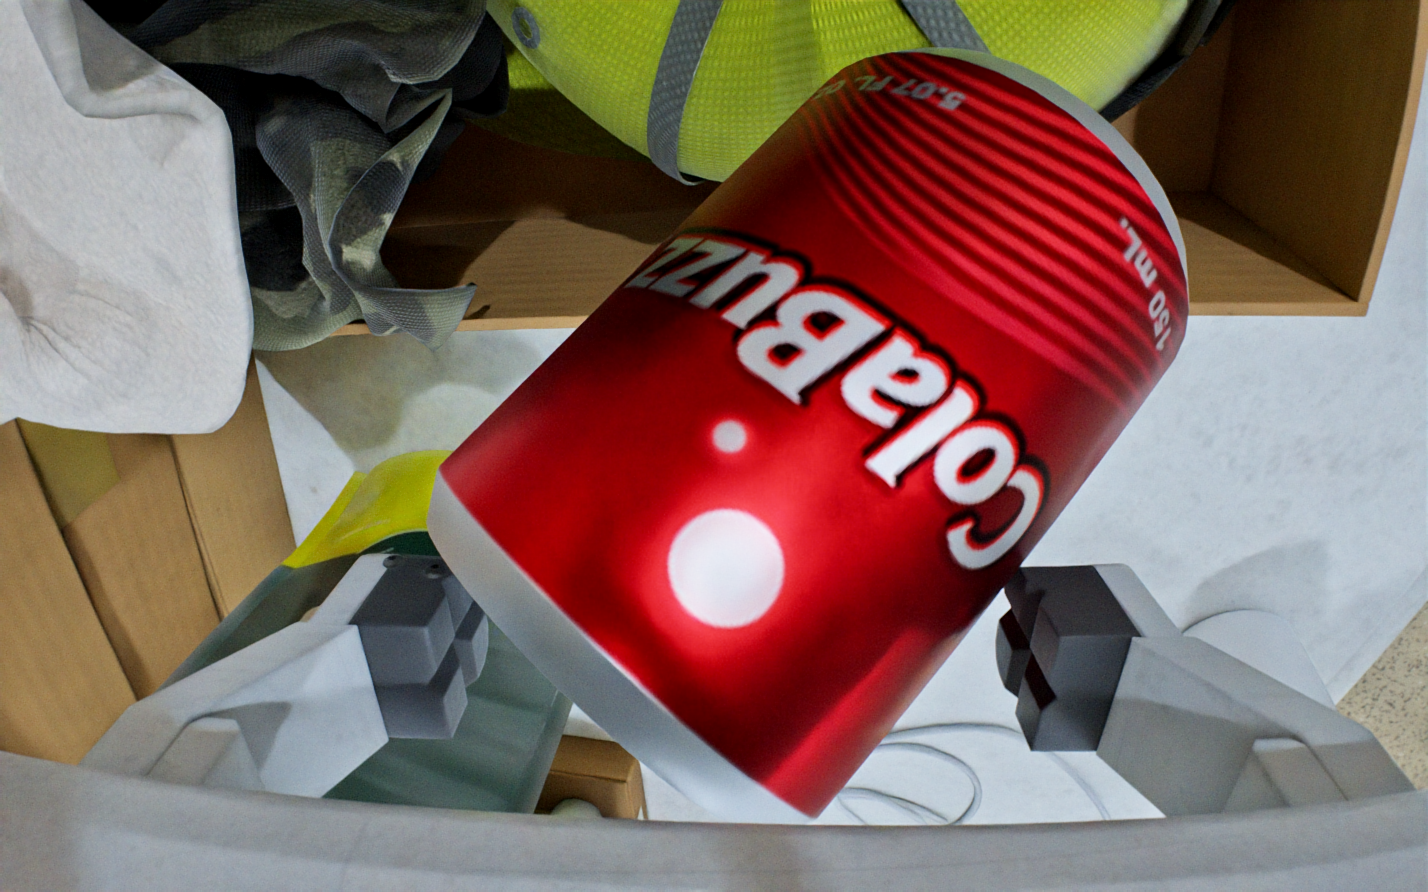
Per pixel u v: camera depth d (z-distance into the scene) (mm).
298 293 176
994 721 382
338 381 336
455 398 330
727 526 74
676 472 75
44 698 238
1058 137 84
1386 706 1279
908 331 79
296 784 82
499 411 93
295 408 349
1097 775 393
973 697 375
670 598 72
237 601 354
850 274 80
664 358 81
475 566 78
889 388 77
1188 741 77
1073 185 83
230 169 130
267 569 375
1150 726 81
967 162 83
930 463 78
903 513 77
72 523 246
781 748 75
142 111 111
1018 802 415
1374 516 284
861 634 77
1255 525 296
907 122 88
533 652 74
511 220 276
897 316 79
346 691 86
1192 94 217
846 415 76
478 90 202
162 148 127
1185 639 81
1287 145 181
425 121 157
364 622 86
